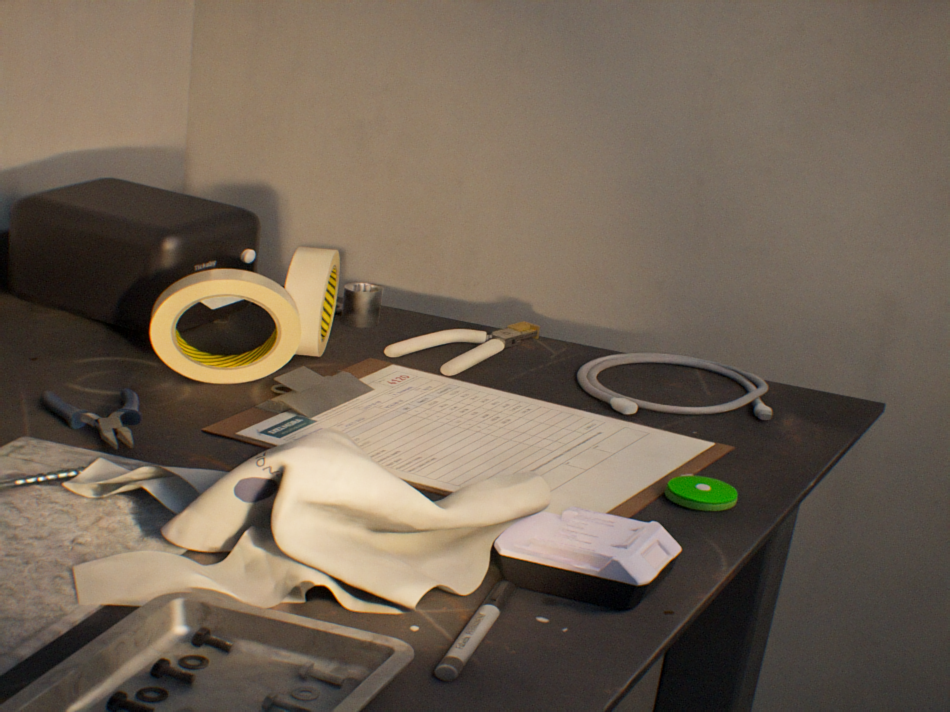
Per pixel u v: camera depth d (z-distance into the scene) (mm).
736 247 2025
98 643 1235
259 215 2207
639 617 1381
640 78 1991
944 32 1871
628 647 1339
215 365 1724
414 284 2172
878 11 1885
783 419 1757
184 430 1626
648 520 1534
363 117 2115
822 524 2112
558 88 2026
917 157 1925
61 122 1986
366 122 2116
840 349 2029
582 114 2028
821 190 1971
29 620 1301
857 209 1966
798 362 2050
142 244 1754
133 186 1867
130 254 1763
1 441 1577
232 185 2204
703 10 1942
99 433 1607
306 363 1792
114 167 2094
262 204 2200
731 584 1819
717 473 1631
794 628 2173
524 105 2046
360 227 2168
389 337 1874
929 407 2020
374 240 2168
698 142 1996
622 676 1302
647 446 1664
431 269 2158
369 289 1906
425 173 2115
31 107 1935
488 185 2095
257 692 1239
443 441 1638
